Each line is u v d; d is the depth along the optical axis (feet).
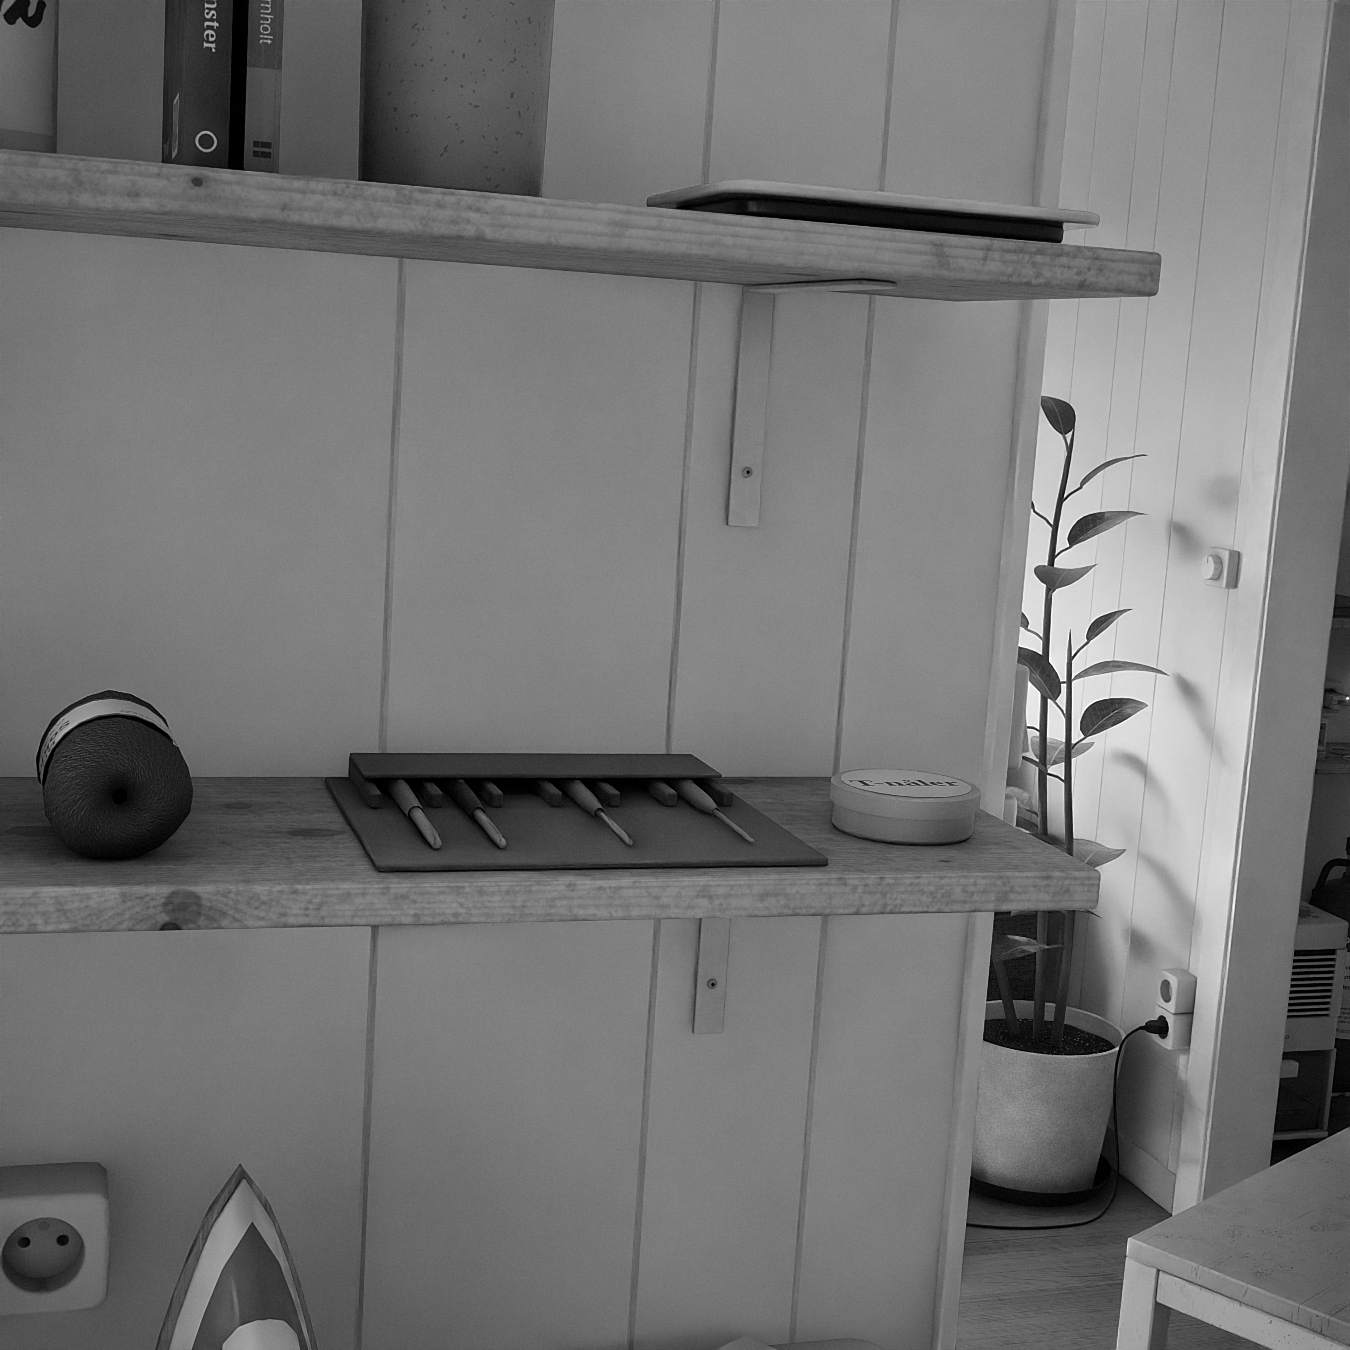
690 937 3.729
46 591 3.286
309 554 3.403
